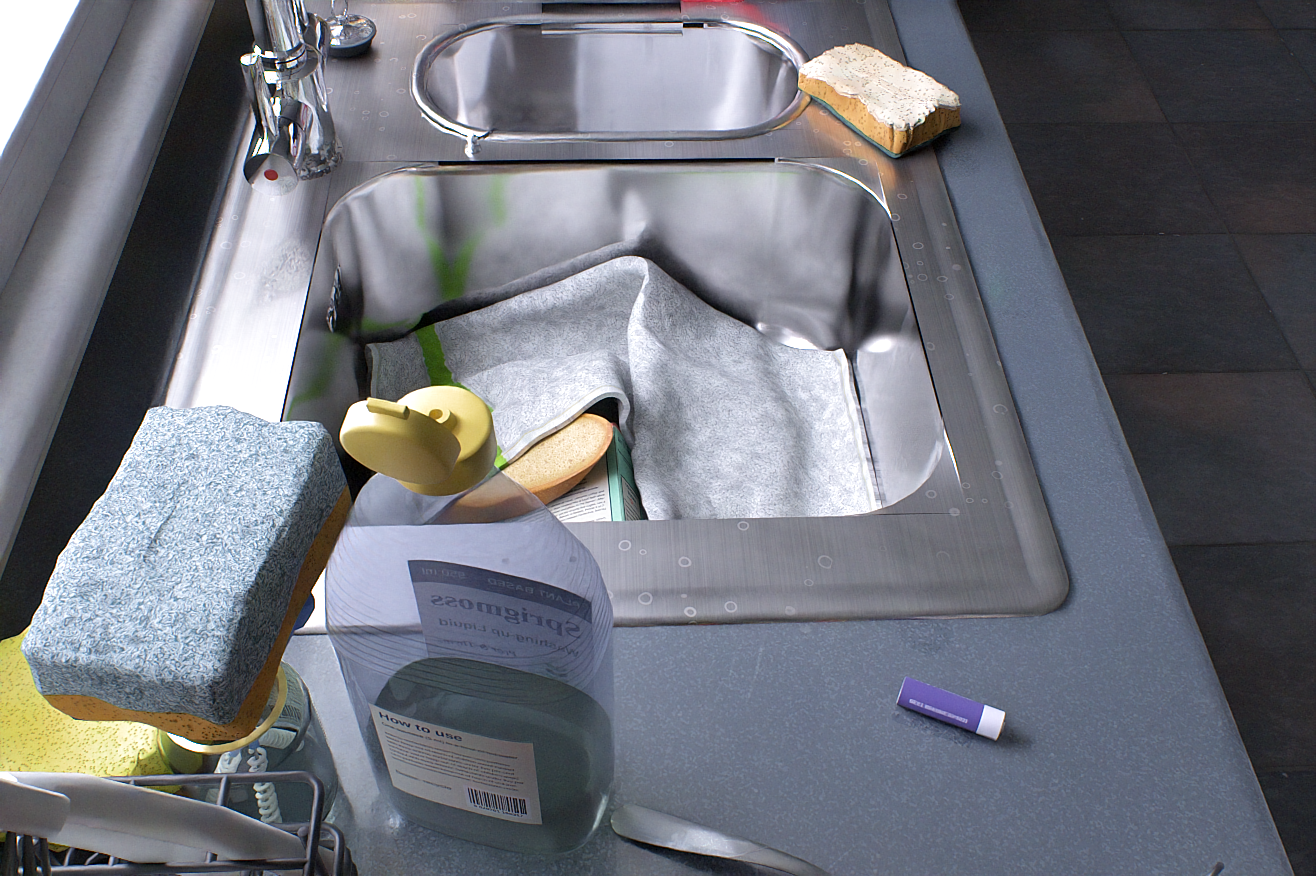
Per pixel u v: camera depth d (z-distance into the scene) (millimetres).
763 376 947
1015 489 694
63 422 717
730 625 635
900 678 617
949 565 660
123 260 811
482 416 393
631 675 615
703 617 634
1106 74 2640
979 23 2766
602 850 556
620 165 894
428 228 921
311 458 431
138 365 749
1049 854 559
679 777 580
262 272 802
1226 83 2627
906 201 865
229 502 417
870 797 575
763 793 575
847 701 608
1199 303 2167
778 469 884
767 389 930
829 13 1028
